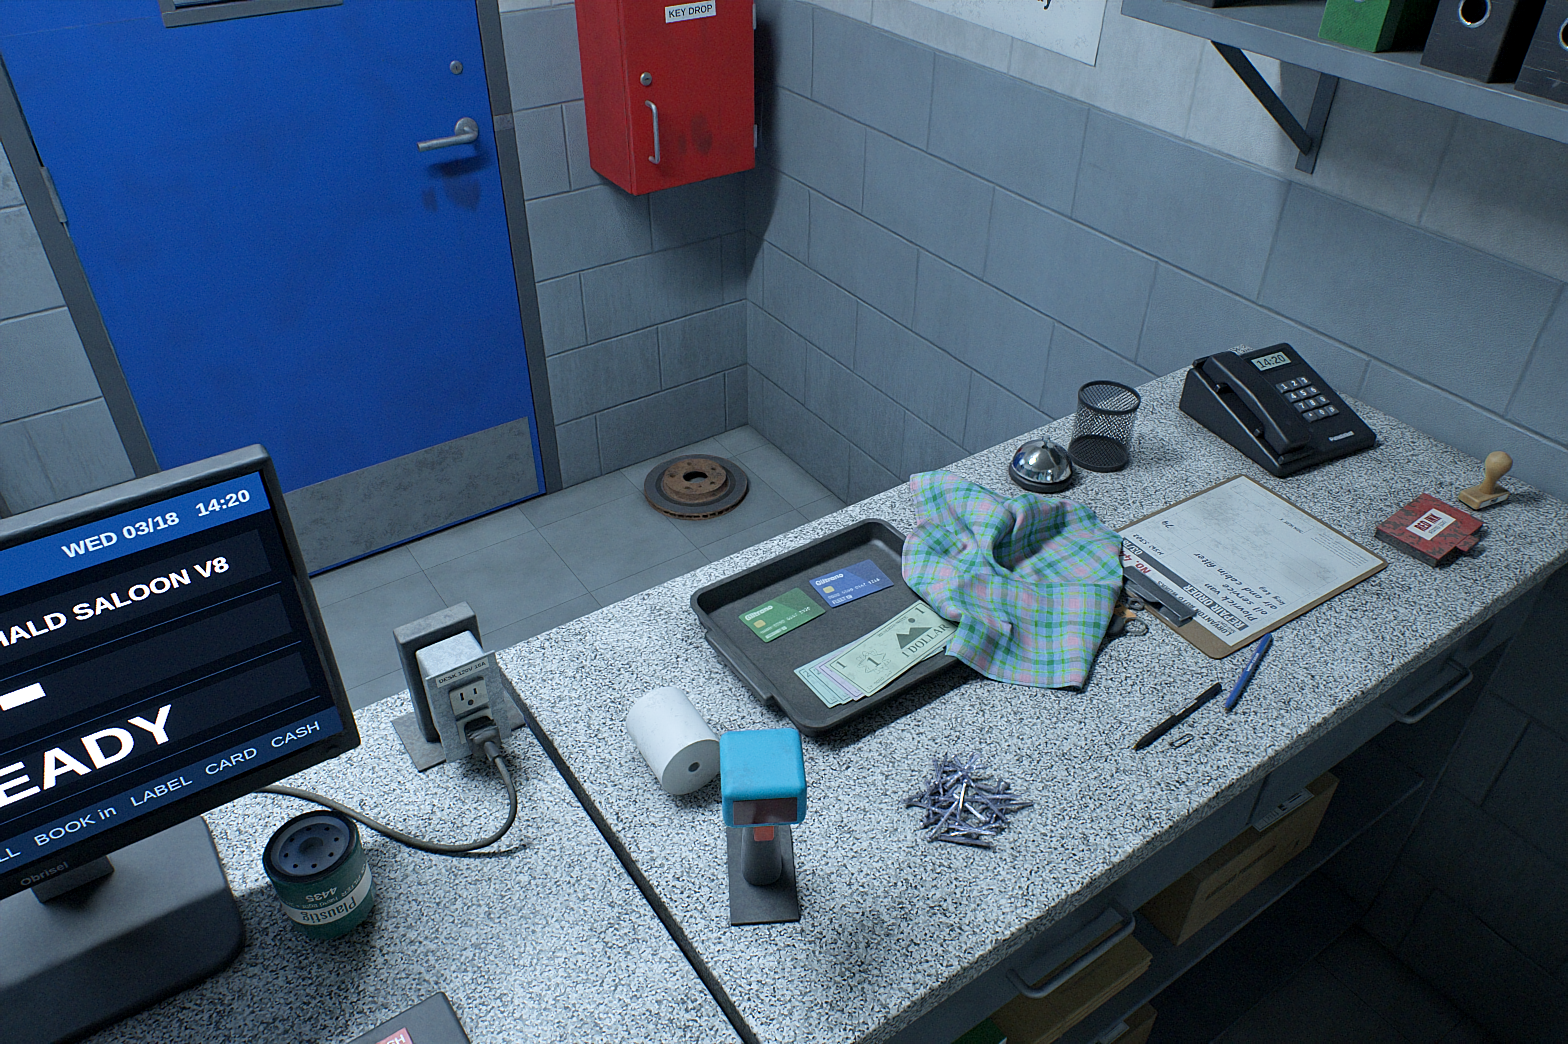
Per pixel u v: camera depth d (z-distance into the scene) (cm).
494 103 247.1
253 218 230.5
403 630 107.7
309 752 97.5
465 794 110.0
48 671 80.3
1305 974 200.1
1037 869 104.2
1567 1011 177.7
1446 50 115.7
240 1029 90.9
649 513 304.2
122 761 87.3
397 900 100.5
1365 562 139.8
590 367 296.8
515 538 294.8
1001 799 109.5
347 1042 88.4
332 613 271.0
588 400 301.8
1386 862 192.2
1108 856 105.4
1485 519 147.8
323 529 275.6
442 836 106.1
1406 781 179.5
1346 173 161.5
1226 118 174.3
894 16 227.5
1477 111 113.8
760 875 100.8
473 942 97.4
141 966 93.6
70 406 228.4
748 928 98.9
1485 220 148.1
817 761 114.0
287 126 225.4
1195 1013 183.7
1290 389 162.9
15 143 200.9
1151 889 121.1
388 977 94.7
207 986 93.7
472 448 288.4
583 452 309.7
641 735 109.8
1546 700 163.5
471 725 108.0
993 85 211.9
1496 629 150.2
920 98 229.5
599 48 243.3
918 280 250.0
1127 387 154.3
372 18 224.4
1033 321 224.6
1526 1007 183.8
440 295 262.5
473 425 285.3
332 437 264.9
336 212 239.4
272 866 91.9
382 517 283.4
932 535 139.9
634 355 303.0
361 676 254.6
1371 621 131.8
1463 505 150.2
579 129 261.5
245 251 232.8
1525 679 165.1
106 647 81.9
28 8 192.3
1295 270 173.5
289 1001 92.8
